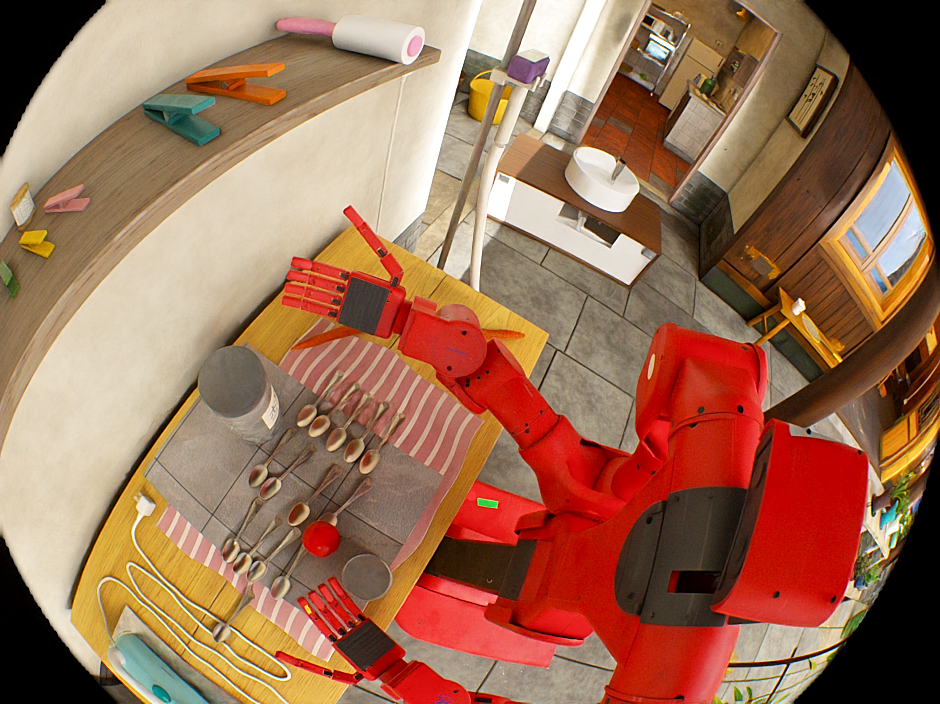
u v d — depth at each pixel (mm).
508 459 1560
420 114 958
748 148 2134
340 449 680
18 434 239
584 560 386
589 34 2090
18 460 236
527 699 1053
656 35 3927
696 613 188
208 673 394
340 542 599
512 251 2130
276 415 620
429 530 647
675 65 4451
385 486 667
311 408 699
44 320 144
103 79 187
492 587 652
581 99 2647
